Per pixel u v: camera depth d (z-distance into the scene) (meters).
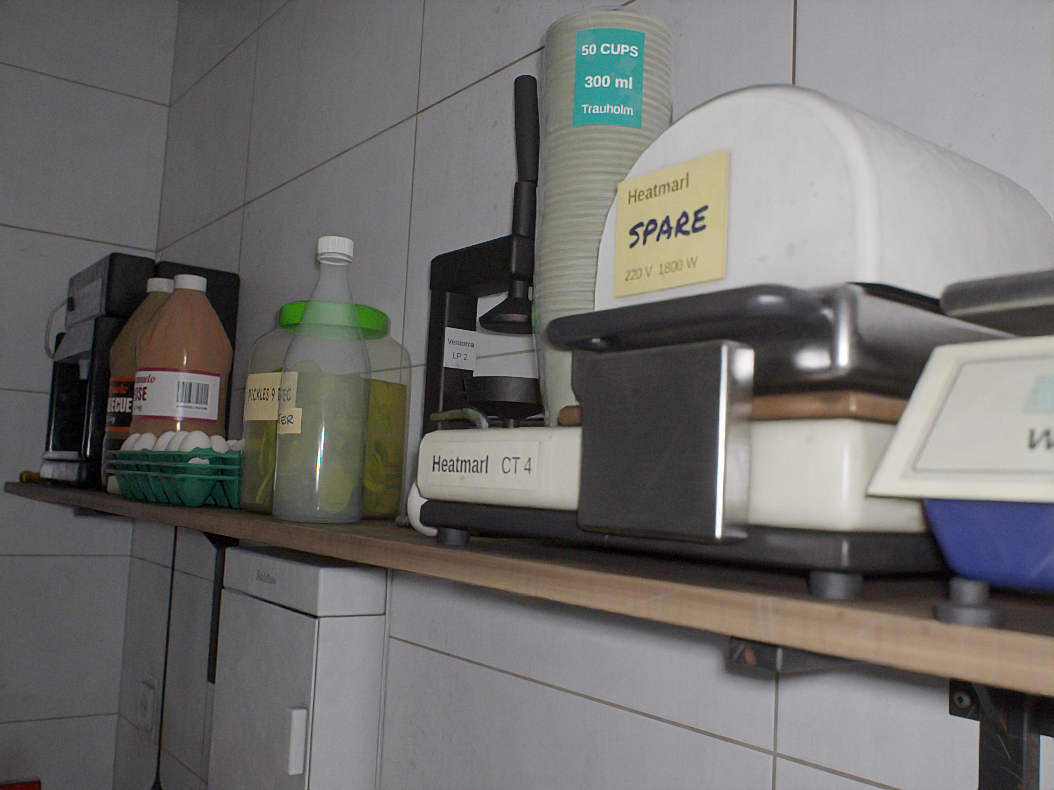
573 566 0.567
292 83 1.757
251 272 1.829
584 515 0.539
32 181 2.181
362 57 1.536
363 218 1.479
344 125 1.565
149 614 2.127
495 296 1.179
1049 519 0.349
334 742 1.248
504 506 0.657
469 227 1.240
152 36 2.351
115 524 2.258
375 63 1.498
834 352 0.468
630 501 0.511
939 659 0.377
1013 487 0.346
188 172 2.200
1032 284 0.390
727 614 0.463
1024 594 0.523
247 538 0.938
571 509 0.596
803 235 0.504
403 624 1.278
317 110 1.656
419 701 1.230
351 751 1.261
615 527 0.518
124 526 2.270
